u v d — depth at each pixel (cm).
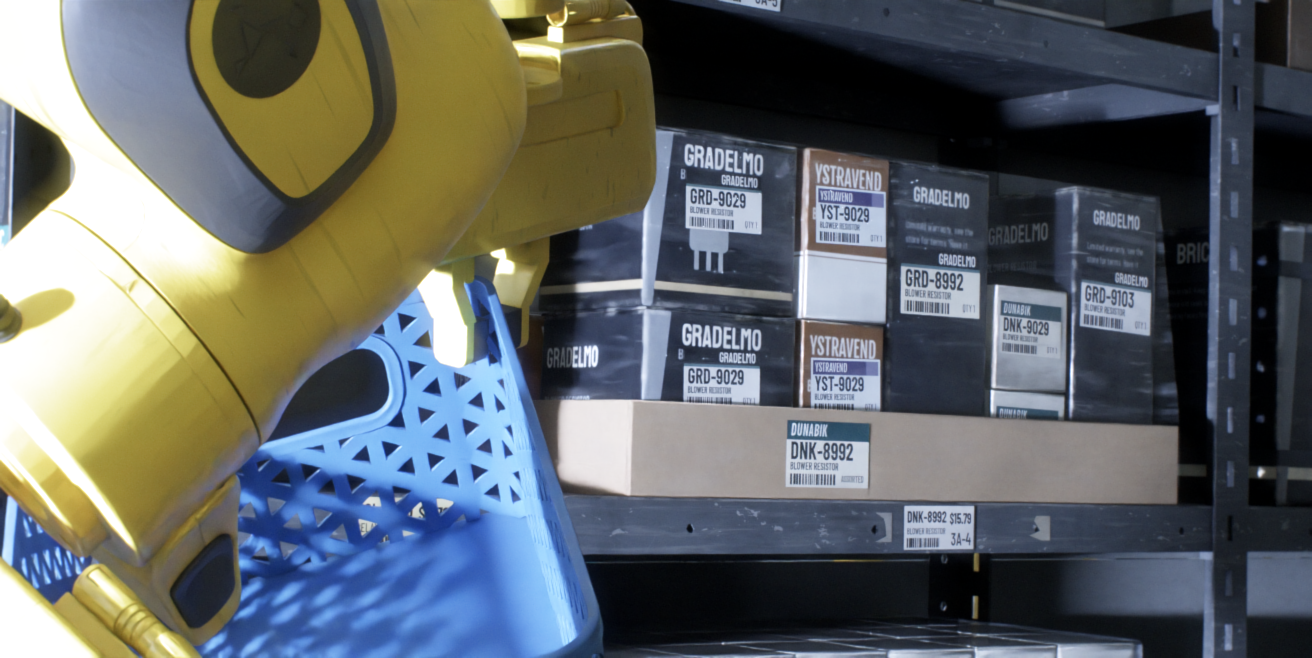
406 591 91.6
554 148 90.0
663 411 131.5
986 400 150.6
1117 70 155.5
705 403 133.5
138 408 57.3
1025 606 191.1
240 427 59.7
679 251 133.7
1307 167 216.0
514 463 93.3
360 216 60.2
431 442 93.6
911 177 146.0
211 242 57.6
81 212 59.0
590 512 127.1
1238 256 162.5
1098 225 156.7
